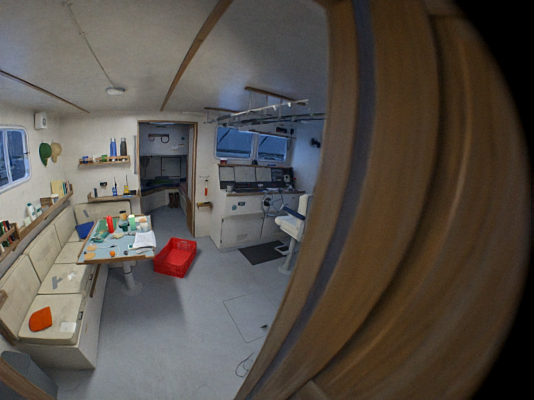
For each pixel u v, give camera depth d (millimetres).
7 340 587
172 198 4270
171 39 526
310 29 376
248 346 1322
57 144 1654
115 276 2015
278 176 3007
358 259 232
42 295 1042
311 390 283
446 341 80
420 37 77
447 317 91
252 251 2782
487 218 60
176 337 1374
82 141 1981
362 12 147
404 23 85
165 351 1231
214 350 1282
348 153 242
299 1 244
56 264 1427
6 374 174
